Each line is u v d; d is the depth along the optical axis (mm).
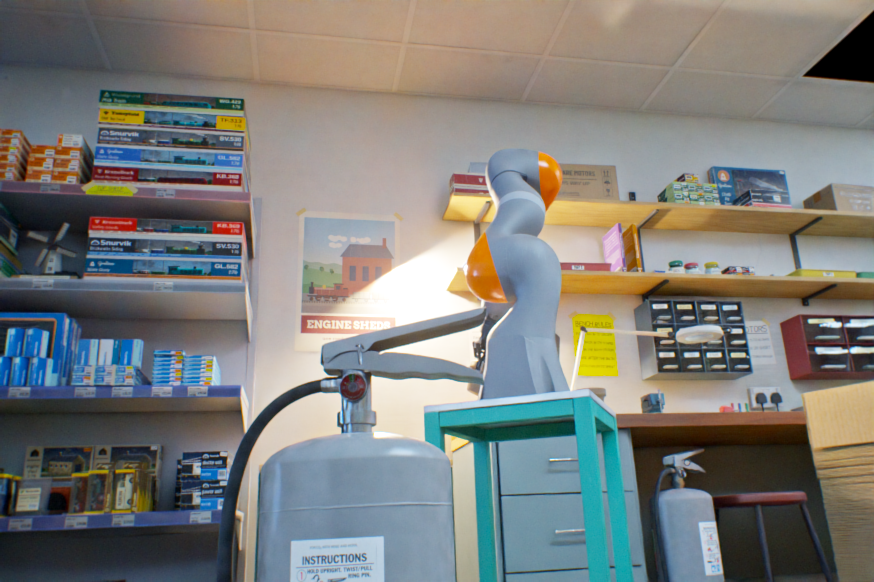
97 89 3122
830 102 3651
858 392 1912
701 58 3259
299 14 2871
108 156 2626
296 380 2904
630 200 3464
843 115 3776
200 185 2662
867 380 3423
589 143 3532
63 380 2492
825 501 1933
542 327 1797
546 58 3204
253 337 2894
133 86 3159
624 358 3214
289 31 2964
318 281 3048
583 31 3045
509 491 2286
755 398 3239
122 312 2746
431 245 3201
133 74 3177
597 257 3345
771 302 3453
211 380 2531
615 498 1824
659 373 3066
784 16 3010
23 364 2367
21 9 2772
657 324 3138
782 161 3730
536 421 1905
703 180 3596
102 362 2440
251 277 2968
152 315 2798
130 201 2655
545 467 2333
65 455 2550
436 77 3306
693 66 3314
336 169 3225
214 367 2583
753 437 2913
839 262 3603
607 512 2327
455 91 3418
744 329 3213
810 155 3778
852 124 3867
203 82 3230
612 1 2879
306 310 2999
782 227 3501
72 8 2784
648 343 3144
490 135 3436
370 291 3079
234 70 3192
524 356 1703
